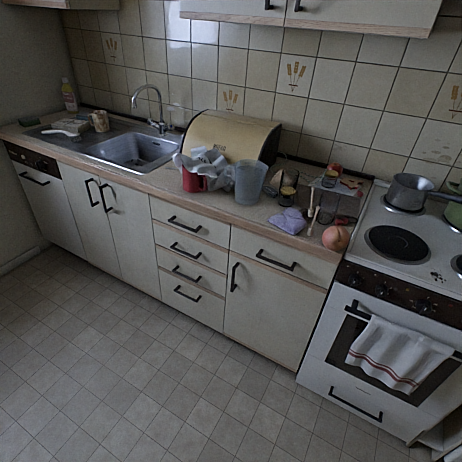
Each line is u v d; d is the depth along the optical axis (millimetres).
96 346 1588
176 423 1317
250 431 1304
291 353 1351
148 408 1360
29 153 1588
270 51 1277
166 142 1605
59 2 1309
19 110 1718
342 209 1130
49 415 1320
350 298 998
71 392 1400
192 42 1427
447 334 887
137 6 1469
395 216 1116
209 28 1352
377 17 812
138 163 1717
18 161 1694
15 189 1849
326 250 947
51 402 1362
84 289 1891
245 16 971
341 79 1198
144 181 1242
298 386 1467
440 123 1113
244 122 1327
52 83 1824
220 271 1302
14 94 1668
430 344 867
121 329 1676
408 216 1119
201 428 1305
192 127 1346
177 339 1641
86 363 1513
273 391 1443
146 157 1728
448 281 858
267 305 1262
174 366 1520
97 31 1665
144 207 1337
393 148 1232
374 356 997
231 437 1283
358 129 1261
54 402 1363
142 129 1719
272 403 1400
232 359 1563
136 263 1629
